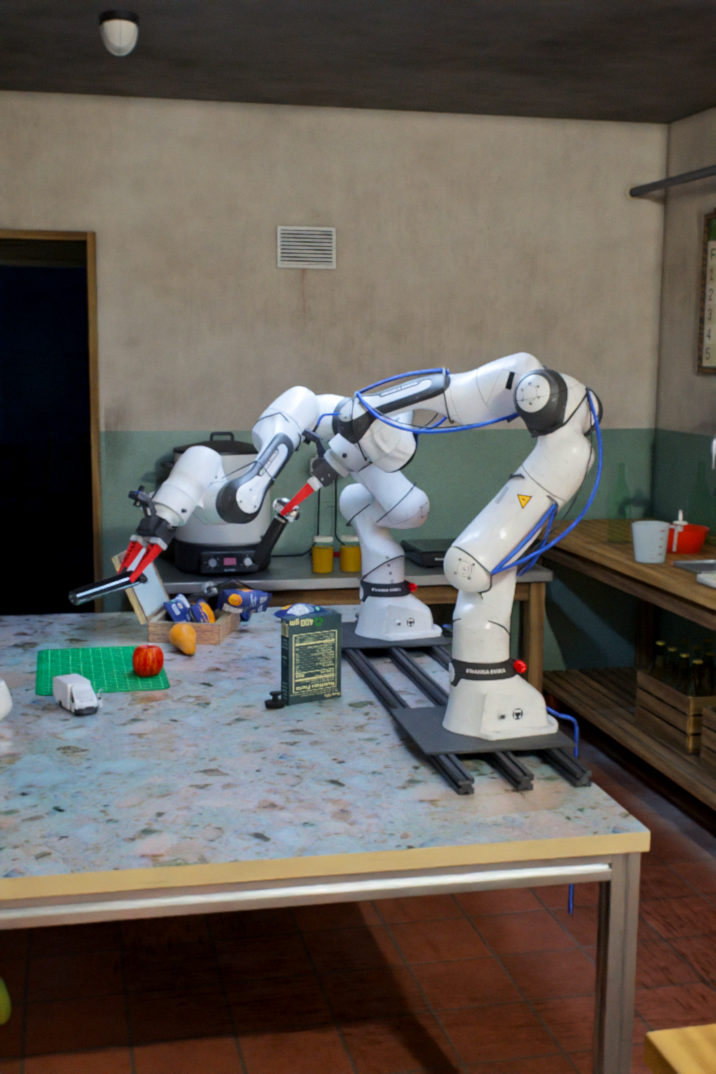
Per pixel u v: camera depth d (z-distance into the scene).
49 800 2.188
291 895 1.971
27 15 3.718
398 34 3.904
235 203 5.056
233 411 5.173
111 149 4.924
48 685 2.924
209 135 4.996
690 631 5.315
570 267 5.397
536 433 2.350
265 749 2.476
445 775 2.306
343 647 3.176
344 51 4.133
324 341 5.213
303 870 1.958
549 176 5.320
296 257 5.130
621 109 5.080
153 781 2.288
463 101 4.944
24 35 3.956
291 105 5.048
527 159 5.289
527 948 3.418
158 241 5.012
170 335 5.074
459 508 5.444
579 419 2.376
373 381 5.282
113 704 2.780
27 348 11.340
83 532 11.045
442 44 4.027
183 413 5.130
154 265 5.022
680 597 4.112
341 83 4.630
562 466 2.342
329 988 3.195
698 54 4.133
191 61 4.295
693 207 5.201
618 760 4.999
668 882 3.852
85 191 4.925
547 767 2.383
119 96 4.902
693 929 3.539
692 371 5.243
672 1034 1.475
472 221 5.276
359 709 2.757
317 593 4.784
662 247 5.475
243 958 3.349
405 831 2.060
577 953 3.392
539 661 5.006
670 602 4.182
